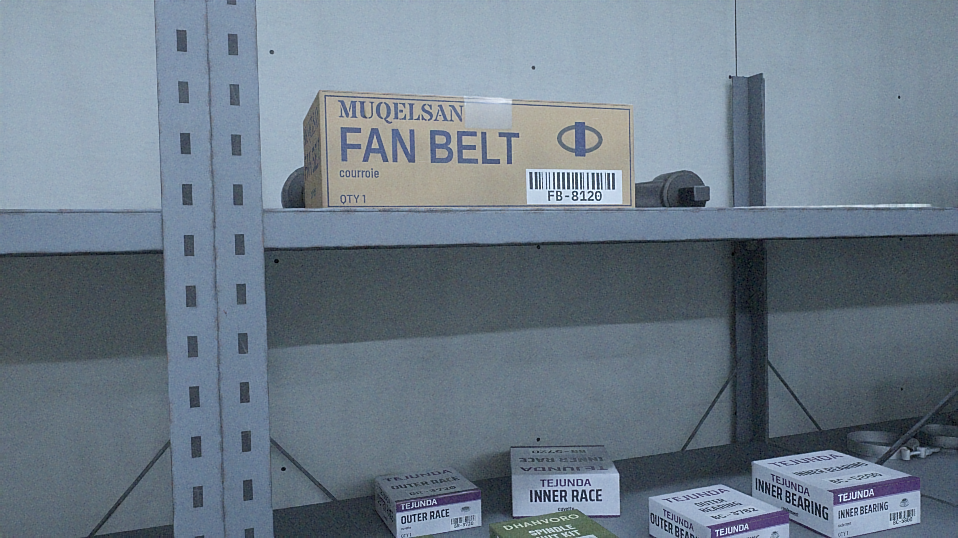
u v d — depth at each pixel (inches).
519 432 45.96
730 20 51.15
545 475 37.10
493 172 27.52
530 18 45.67
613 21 47.80
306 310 41.09
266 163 40.16
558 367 46.85
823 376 54.86
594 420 47.88
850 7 55.10
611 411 48.32
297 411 41.02
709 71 50.60
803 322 54.06
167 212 21.07
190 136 21.25
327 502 40.39
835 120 54.79
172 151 21.09
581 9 46.94
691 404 50.61
